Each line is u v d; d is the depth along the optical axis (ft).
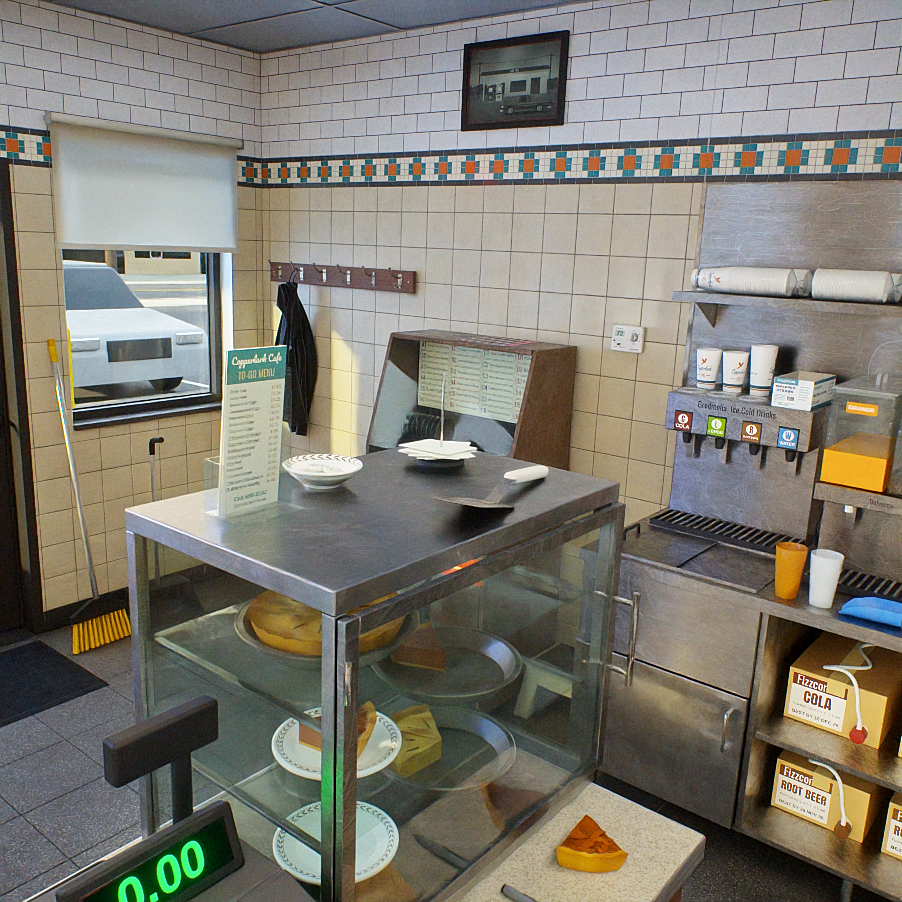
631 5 10.175
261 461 3.730
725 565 8.616
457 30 11.766
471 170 11.982
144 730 3.142
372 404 13.916
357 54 12.953
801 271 9.087
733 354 9.542
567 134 10.967
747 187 9.666
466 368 11.959
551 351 10.809
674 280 10.376
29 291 12.037
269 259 14.937
